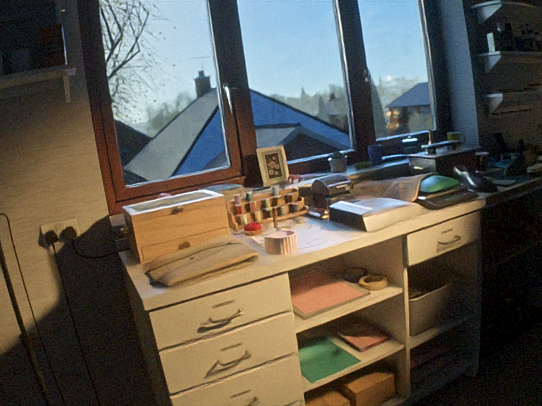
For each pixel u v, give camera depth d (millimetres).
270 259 1425
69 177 1650
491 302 2183
